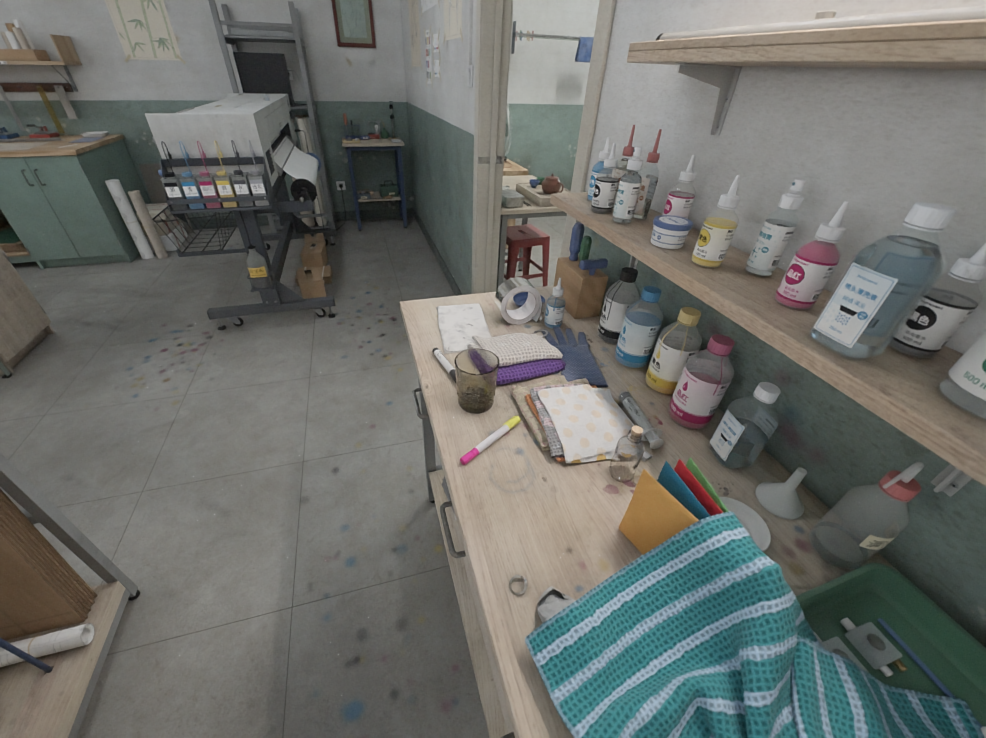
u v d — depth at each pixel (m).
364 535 1.441
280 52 3.418
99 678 1.078
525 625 0.459
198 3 3.112
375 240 3.885
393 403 2.012
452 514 1.297
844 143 0.514
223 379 2.124
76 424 1.831
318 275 2.852
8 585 0.959
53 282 2.985
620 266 1.012
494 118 1.891
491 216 2.166
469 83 1.936
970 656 0.426
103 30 3.050
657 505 0.478
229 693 1.064
